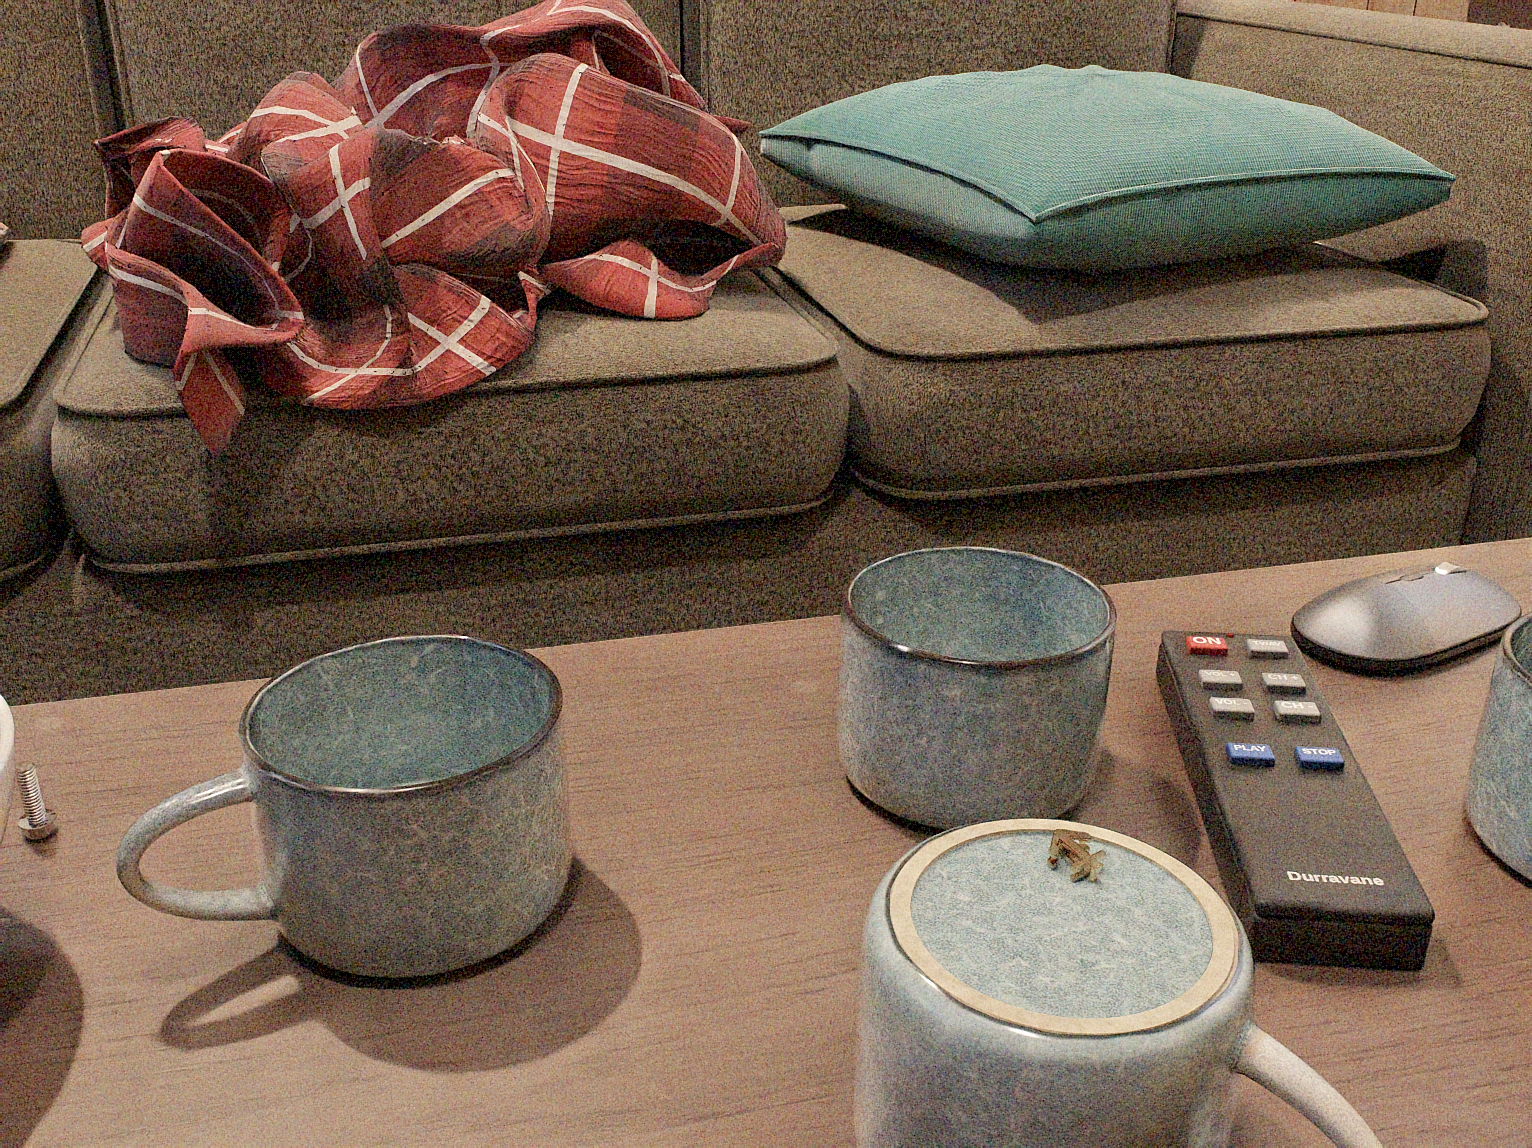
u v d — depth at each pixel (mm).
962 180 1071
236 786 388
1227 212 1082
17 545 915
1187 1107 304
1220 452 1102
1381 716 541
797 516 1062
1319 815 445
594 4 1113
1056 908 337
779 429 993
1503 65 1162
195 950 414
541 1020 390
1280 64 1412
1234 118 1114
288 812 381
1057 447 1058
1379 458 1146
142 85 1313
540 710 439
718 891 442
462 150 969
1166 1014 302
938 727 449
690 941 421
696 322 1020
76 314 1122
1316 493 1166
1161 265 1168
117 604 949
